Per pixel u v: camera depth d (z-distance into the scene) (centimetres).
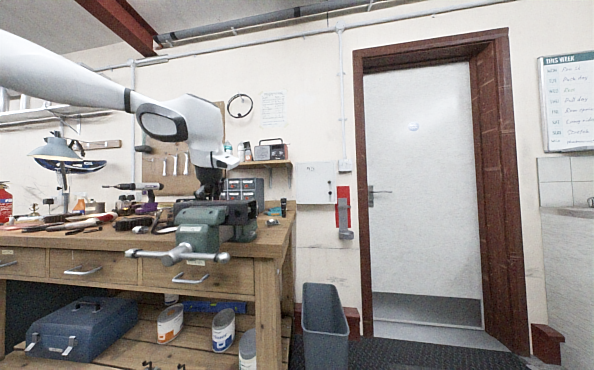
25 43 23.8
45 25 102.9
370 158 97.6
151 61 110.2
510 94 76.9
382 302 94.6
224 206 30.1
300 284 92.0
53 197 116.9
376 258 95.8
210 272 42.1
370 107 98.3
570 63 74.0
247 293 40.4
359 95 87.7
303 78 94.5
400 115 95.5
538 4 77.4
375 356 75.4
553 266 71.5
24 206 127.3
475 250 88.0
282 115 95.9
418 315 91.5
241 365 53.8
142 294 97.3
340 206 87.9
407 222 93.6
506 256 77.0
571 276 66.7
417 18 85.6
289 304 80.0
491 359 72.9
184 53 105.0
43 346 61.2
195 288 42.6
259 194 83.9
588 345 63.1
